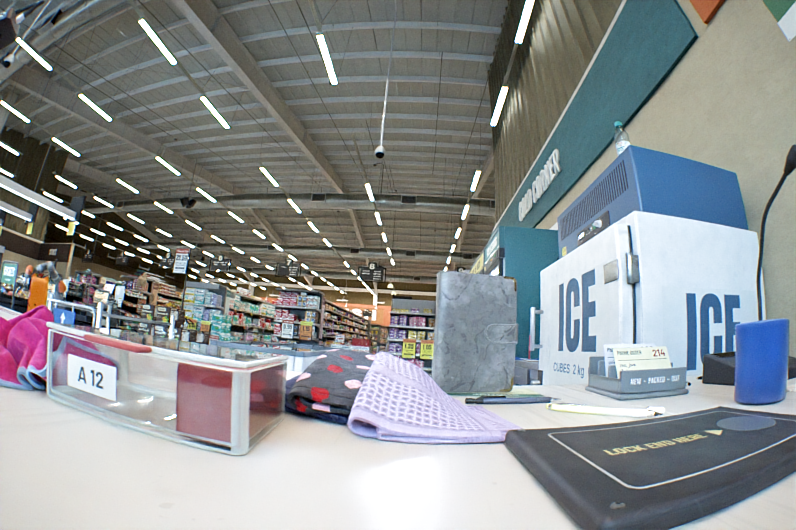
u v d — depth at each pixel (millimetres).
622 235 932
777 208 785
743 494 81
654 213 945
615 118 2039
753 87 794
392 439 245
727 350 812
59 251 9733
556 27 3039
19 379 146
